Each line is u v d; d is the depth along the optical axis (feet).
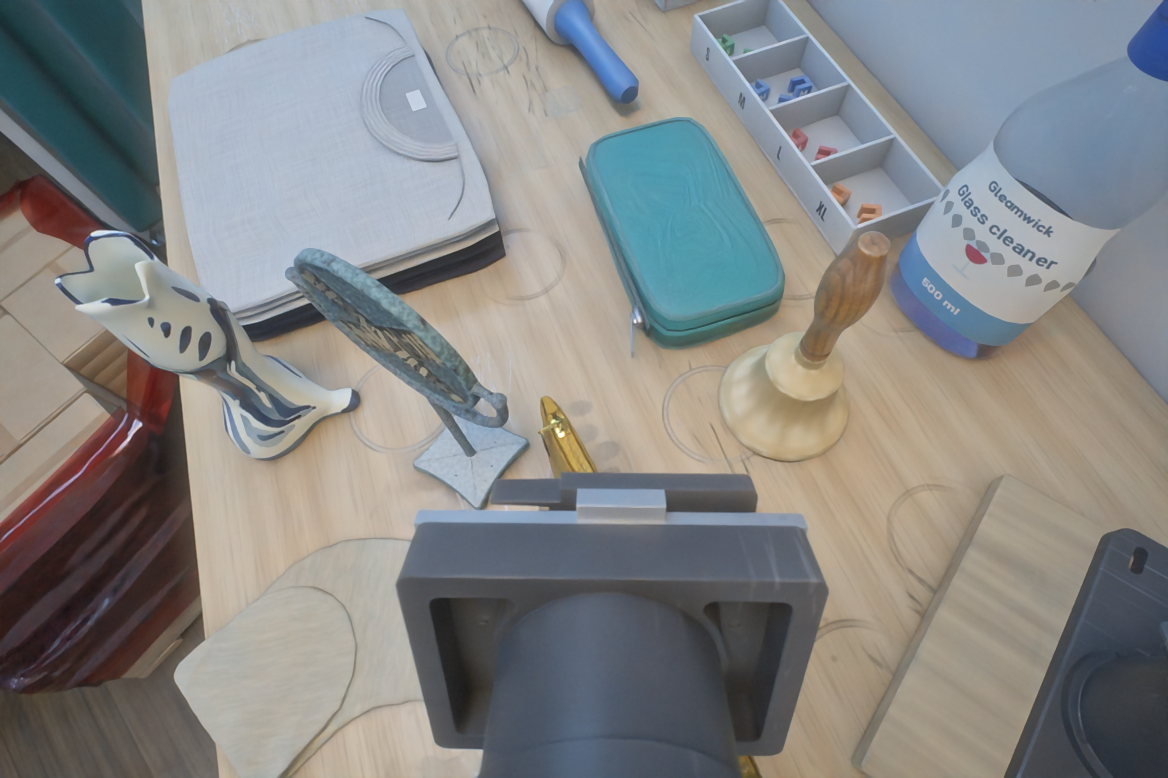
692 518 0.502
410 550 0.476
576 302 1.410
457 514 0.510
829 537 1.153
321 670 1.091
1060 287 1.032
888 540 1.144
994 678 0.990
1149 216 1.141
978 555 1.072
